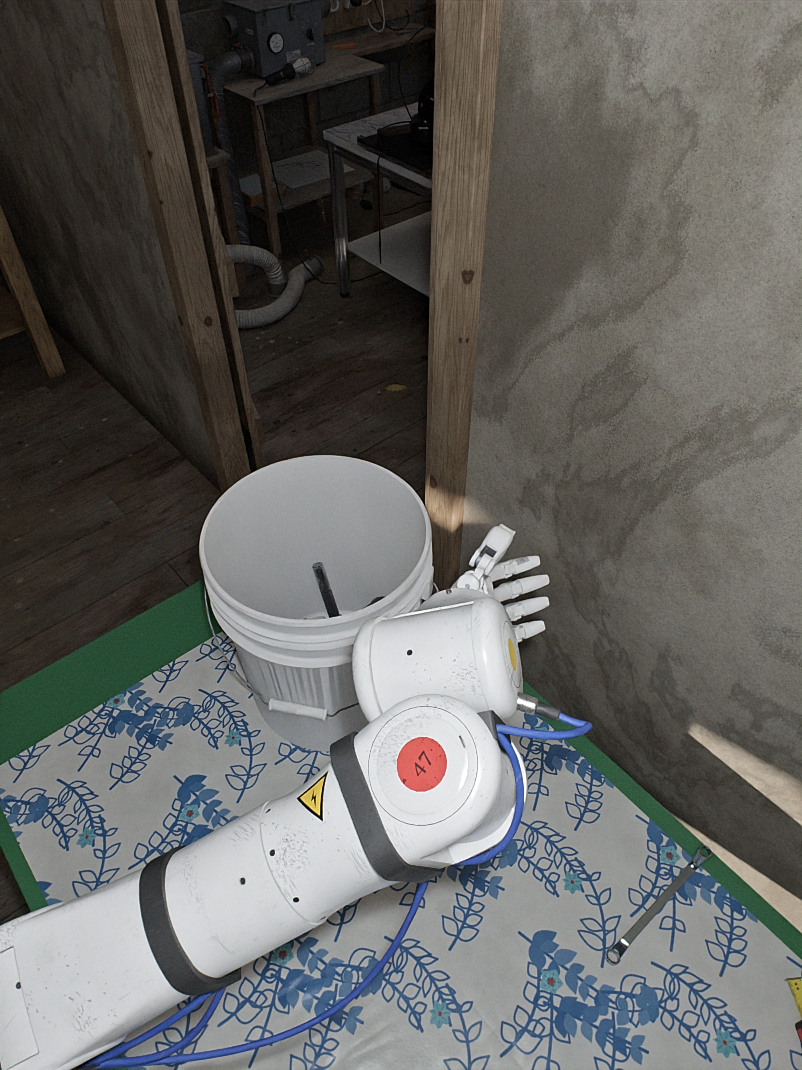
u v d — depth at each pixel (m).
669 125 0.795
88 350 3.109
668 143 0.805
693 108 0.767
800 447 0.862
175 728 1.193
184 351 2.249
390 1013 0.926
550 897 1.017
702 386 0.923
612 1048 0.900
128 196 1.998
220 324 2.096
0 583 2.389
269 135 3.882
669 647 1.212
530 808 1.101
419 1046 0.903
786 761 1.134
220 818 1.094
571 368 1.076
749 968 0.957
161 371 2.509
